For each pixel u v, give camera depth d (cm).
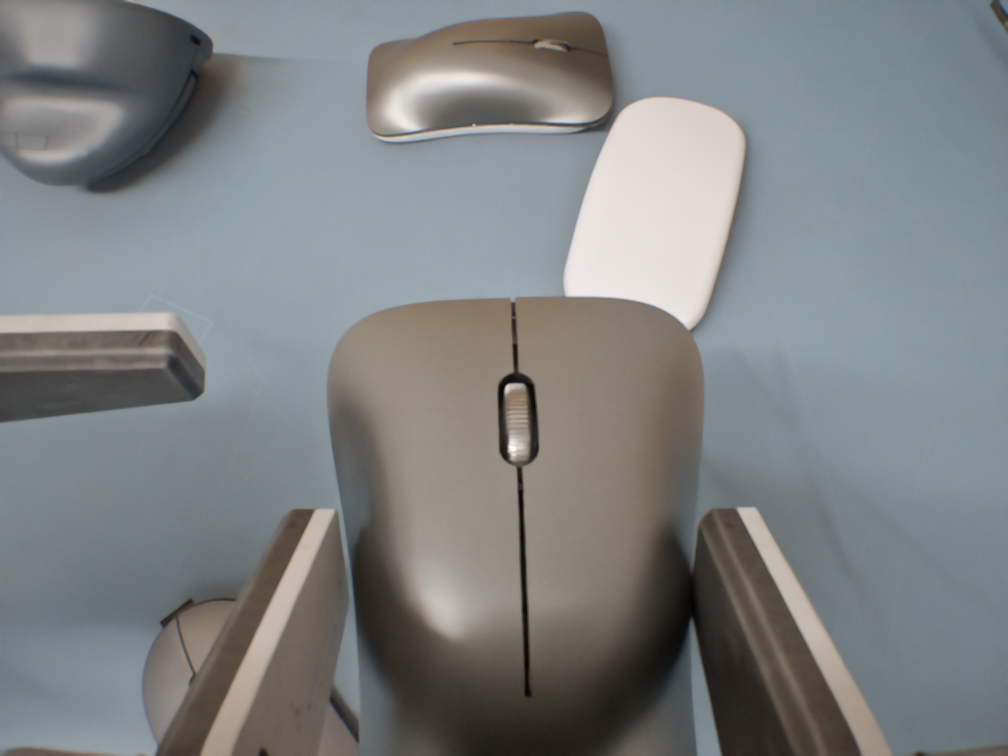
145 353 12.4
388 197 32.5
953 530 25.5
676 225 28.4
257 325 30.6
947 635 24.2
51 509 28.2
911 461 26.5
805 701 8.0
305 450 28.4
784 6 35.2
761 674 8.8
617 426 12.3
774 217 30.7
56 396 13.1
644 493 11.9
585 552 11.2
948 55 33.5
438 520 11.5
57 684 25.7
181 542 27.4
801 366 28.2
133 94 30.4
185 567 27.0
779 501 26.4
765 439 27.3
